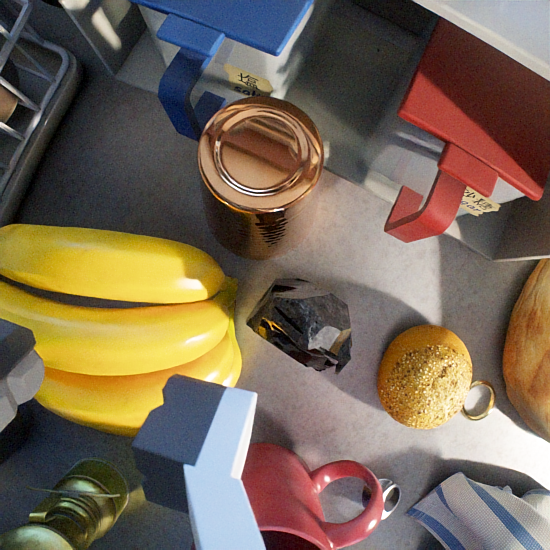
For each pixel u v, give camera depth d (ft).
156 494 0.164
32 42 0.705
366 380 0.824
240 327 0.807
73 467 0.747
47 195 0.779
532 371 0.742
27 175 0.743
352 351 0.822
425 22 0.779
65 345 0.493
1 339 0.180
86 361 0.505
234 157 0.468
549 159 0.510
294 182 0.470
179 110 0.574
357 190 0.824
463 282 0.840
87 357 0.501
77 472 0.706
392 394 0.741
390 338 0.827
